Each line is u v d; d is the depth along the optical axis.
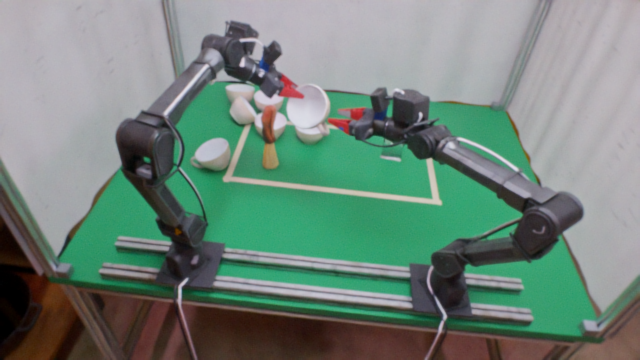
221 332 1.737
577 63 1.242
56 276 1.031
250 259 1.071
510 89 1.656
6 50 0.850
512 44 1.571
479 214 1.271
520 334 1.001
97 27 1.175
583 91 1.200
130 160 0.774
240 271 1.078
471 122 1.646
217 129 1.532
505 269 1.121
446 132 0.862
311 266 1.064
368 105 1.702
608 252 1.026
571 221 0.674
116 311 1.782
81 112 1.136
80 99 1.122
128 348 1.444
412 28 1.569
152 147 0.714
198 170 1.360
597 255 1.068
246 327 1.759
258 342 1.712
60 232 1.102
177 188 1.294
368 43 1.629
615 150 1.035
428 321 1.000
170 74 1.695
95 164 1.236
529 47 1.532
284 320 1.791
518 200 0.714
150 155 0.723
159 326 1.742
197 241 0.958
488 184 0.758
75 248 1.106
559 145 1.303
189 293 1.023
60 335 1.511
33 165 0.980
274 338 1.729
